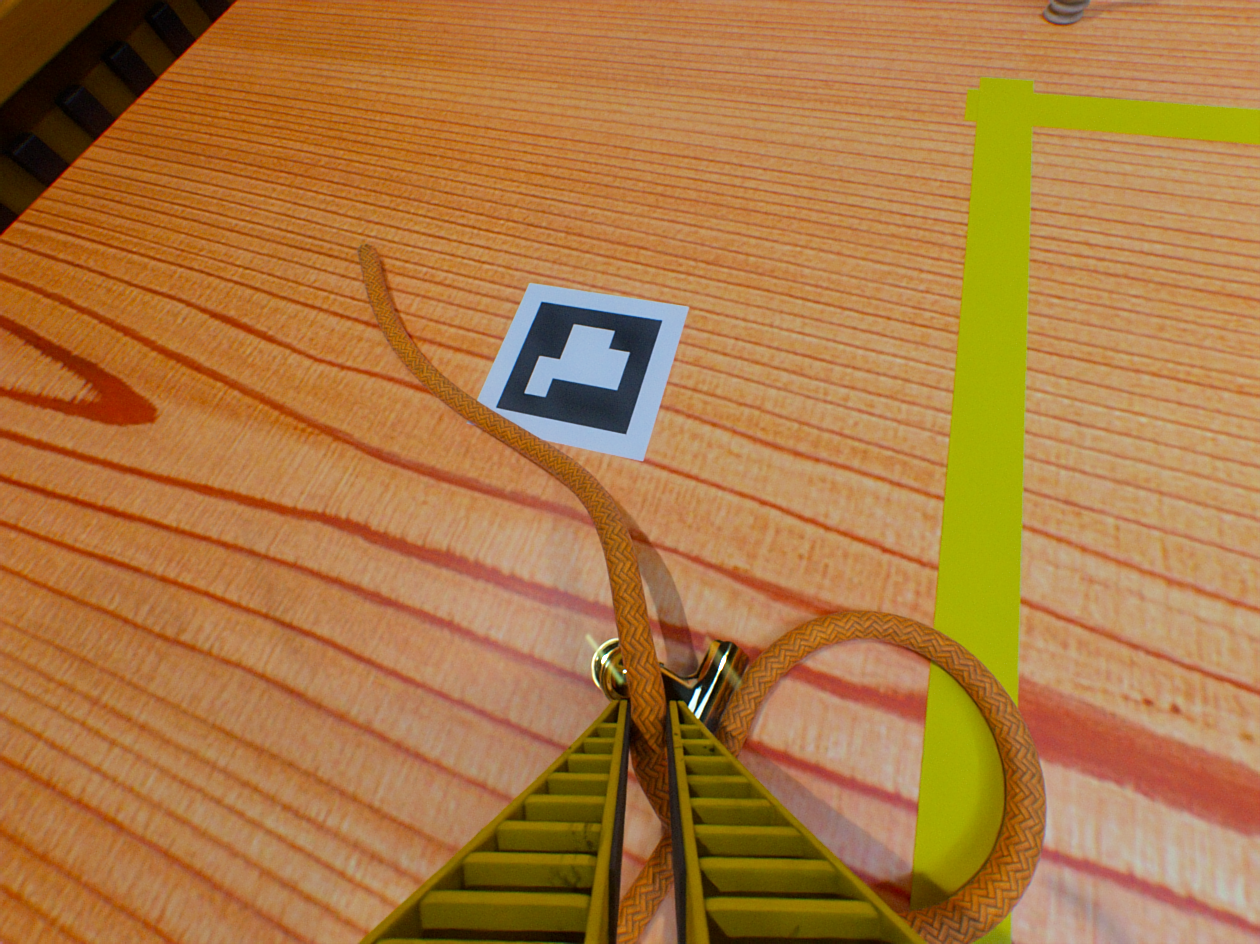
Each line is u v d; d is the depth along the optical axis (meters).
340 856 0.171
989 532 0.191
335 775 0.181
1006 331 0.224
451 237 0.283
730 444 0.216
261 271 0.287
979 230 0.247
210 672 0.200
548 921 0.072
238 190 0.318
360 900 0.166
